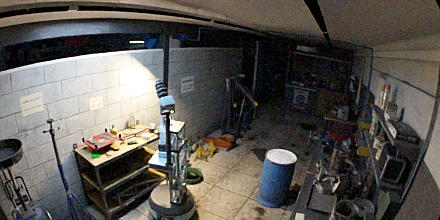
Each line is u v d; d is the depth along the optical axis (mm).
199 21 3403
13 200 1576
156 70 3505
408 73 1239
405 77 1314
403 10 652
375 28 1371
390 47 1817
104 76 2663
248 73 12430
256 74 8034
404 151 908
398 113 1428
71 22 2007
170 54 3708
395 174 993
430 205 541
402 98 1362
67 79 2180
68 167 2356
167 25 3440
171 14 1666
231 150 4763
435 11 433
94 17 2209
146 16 2605
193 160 4267
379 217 622
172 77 3890
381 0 669
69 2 907
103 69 2623
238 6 1702
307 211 1707
